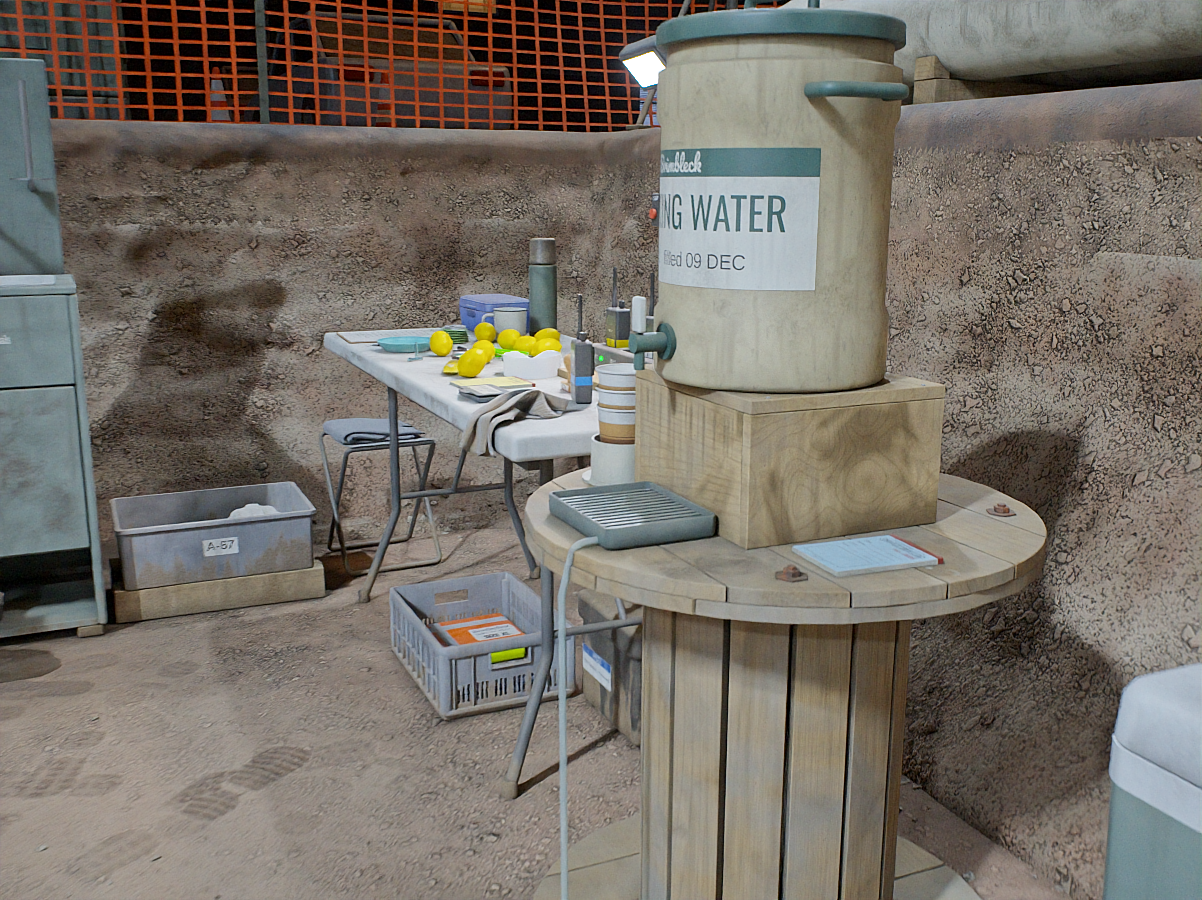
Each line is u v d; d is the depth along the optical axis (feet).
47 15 14.683
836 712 5.081
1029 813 6.805
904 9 10.683
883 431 5.003
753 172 4.666
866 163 4.744
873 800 5.310
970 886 6.477
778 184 4.656
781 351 4.781
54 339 9.355
